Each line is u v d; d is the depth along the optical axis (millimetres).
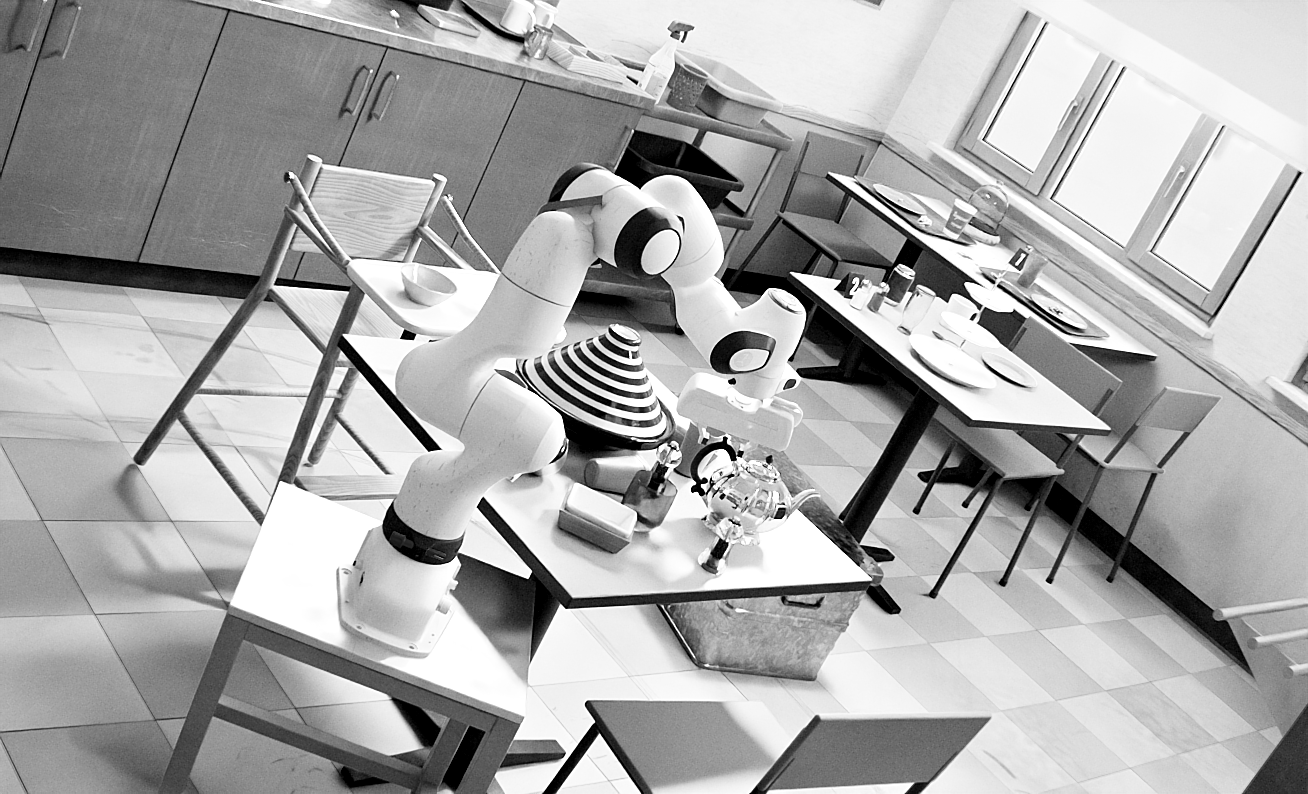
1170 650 5439
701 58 5790
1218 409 5725
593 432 2781
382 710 3195
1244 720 5182
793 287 6833
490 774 2302
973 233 6163
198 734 2258
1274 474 5562
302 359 4416
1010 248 6374
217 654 2204
